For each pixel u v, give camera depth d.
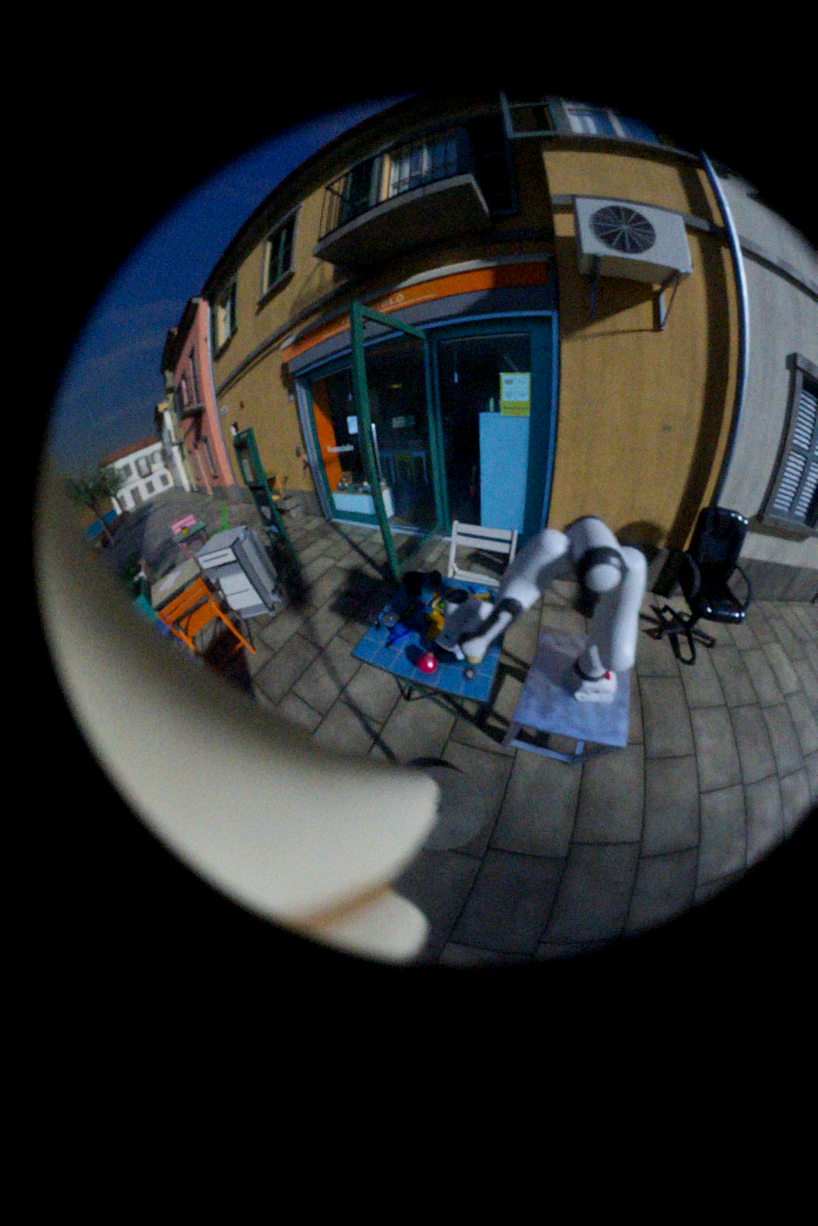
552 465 2.138
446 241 1.226
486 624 0.532
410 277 1.397
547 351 1.631
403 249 1.281
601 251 0.628
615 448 1.487
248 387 2.869
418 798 0.110
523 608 0.507
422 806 0.110
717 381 0.922
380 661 0.786
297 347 2.022
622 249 0.571
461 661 0.800
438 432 2.337
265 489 1.877
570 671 0.738
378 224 0.847
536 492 2.327
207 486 6.438
